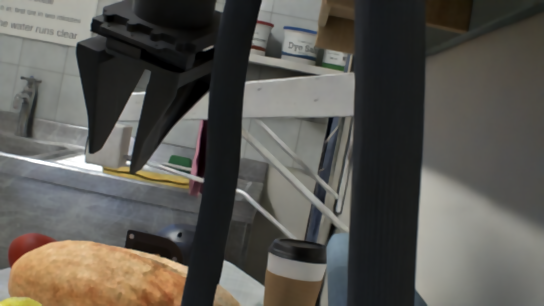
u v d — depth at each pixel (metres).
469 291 0.637
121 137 1.448
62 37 2.834
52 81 2.847
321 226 2.847
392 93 0.143
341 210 2.154
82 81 0.636
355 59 0.147
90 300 0.829
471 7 0.769
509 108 0.624
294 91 1.462
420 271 0.865
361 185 0.147
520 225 0.535
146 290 0.828
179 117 0.654
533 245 0.498
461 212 0.725
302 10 2.809
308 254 0.973
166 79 0.600
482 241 0.629
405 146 0.144
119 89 0.657
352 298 0.152
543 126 0.526
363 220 0.148
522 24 0.628
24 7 2.834
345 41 1.340
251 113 1.466
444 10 0.770
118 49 0.614
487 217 0.628
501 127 0.639
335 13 1.294
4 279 1.011
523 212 0.534
